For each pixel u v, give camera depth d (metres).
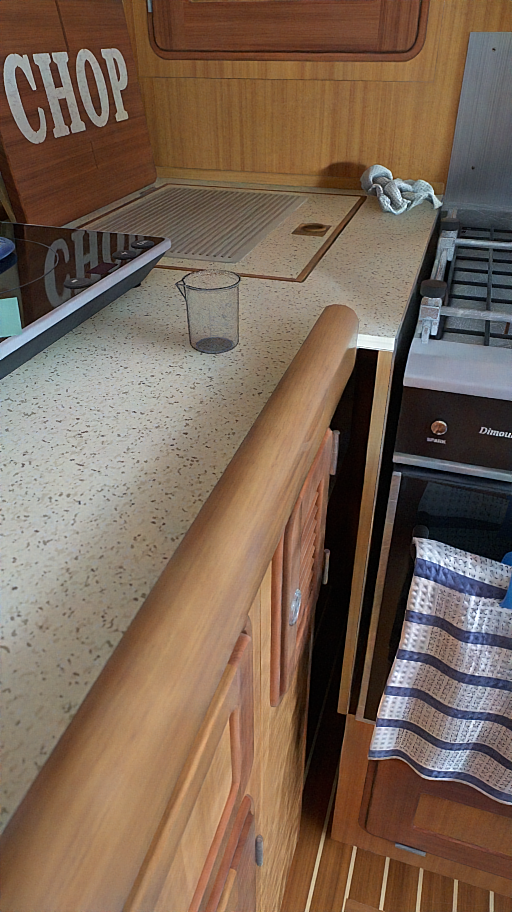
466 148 0.937
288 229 0.821
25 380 0.478
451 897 0.989
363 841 1.033
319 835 1.065
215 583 0.276
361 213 0.887
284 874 0.950
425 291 0.551
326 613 1.464
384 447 0.628
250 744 0.445
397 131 0.955
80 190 0.860
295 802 0.924
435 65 0.895
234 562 0.291
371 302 0.607
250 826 0.507
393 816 0.943
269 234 0.801
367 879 1.010
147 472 0.380
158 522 0.342
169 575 0.276
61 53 0.805
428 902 0.983
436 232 0.938
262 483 0.334
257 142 1.025
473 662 0.590
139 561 0.317
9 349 0.436
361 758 0.904
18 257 0.589
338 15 0.889
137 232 0.806
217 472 0.379
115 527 0.339
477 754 0.670
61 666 0.266
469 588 0.550
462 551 0.567
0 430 0.420
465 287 0.817
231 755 0.410
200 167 1.075
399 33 0.878
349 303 0.605
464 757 0.675
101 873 0.192
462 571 0.552
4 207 0.773
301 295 0.623
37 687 0.257
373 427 0.593
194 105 1.024
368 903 0.983
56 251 0.604
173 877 0.327
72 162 0.840
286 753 0.729
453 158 0.949
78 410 0.441
